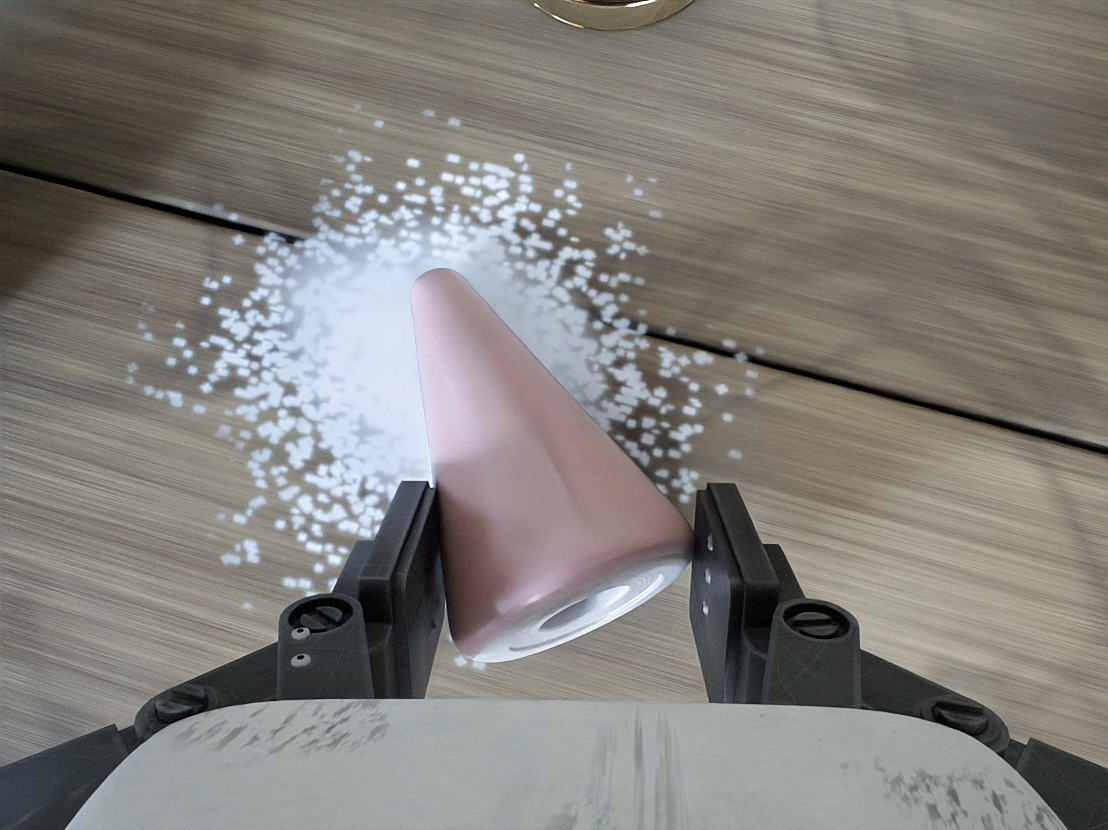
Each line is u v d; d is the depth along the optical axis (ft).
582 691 0.601
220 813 0.256
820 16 0.663
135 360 0.650
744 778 0.268
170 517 0.632
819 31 0.661
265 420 0.639
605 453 0.511
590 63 0.666
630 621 0.606
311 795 0.262
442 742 0.287
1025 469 0.607
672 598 0.607
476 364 0.546
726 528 0.472
